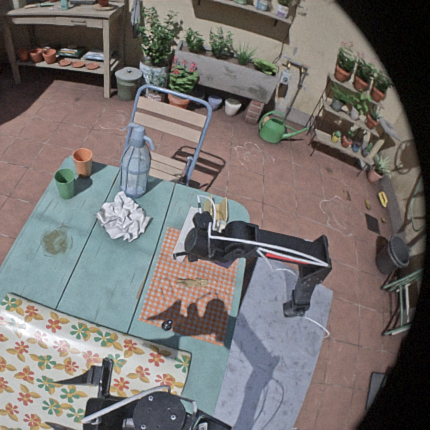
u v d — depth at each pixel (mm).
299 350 801
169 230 998
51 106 2640
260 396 739
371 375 1164
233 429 694
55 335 801
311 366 764
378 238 1716
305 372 757
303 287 663
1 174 2179
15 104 2701
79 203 1075
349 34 1456
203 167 2142
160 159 1578
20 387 734
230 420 711
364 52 1485
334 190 1995
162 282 897
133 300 870
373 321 1373
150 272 917
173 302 859
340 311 1457
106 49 2229
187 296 867
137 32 2379
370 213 1853
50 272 930
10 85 2922
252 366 796
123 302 868
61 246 980
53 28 2672
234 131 2379
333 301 1500
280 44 1930
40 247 982
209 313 833
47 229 1019
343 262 1641
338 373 1245
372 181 2012
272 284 942
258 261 995
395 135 1660
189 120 1332
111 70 2509
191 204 1055
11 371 759
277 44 1945
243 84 2146
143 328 821
